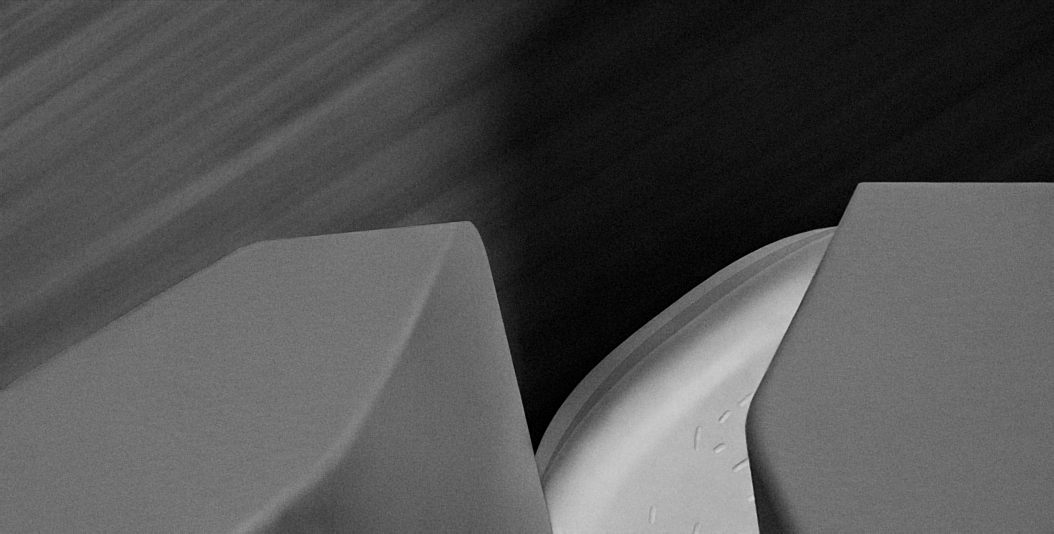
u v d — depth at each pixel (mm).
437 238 85
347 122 371
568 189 377
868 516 56
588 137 375
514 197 377
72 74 366
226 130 370
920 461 58
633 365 321
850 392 63
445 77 371
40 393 77
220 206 373
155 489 66
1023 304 68
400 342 75
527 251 379
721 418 321
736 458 323
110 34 365
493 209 377
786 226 381
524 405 386
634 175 377
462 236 87
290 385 73
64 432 73
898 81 377
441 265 82
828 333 68
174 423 71
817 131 378
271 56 368
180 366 77
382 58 369
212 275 86
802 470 59
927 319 68
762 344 318
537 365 384
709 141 377
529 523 97
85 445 71
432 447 78
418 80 370
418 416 77
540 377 385
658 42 372
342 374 73
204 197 372
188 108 369
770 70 375
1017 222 75
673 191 378
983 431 59
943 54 376
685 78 374
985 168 382
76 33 364
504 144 374
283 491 64
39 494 68
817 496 57
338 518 67
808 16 373
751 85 375
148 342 80
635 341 355
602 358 385
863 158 380
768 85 375
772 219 381
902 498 56
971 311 68
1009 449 58
